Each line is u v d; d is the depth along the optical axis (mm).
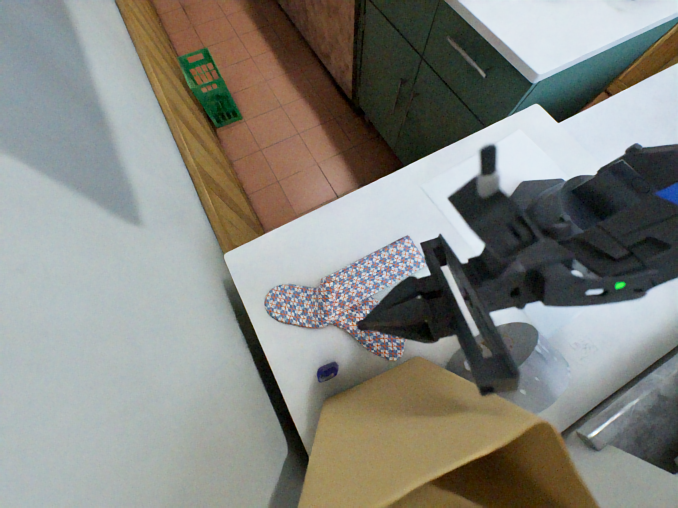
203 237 536
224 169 1234
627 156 317
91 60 457
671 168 290
